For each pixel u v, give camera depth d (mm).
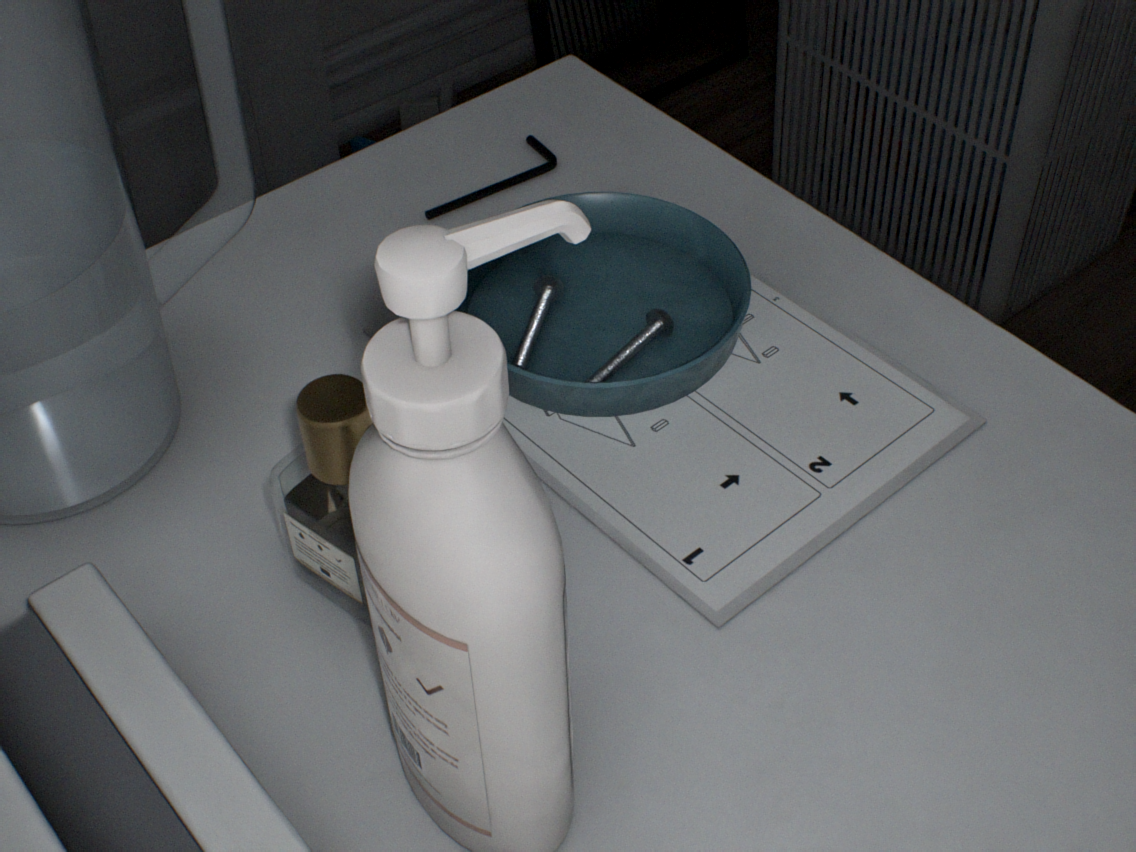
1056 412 578
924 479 555
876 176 1932
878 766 469
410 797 466
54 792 435
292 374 605
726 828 455
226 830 413
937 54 1666
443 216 677
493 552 355
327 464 470
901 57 1759
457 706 389
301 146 1969
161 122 1803
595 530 542
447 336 338
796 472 557
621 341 605
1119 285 1886
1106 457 561
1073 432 570
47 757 438
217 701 493
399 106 2090
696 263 639
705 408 582
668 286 629
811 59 1839
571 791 442
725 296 623
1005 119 1634
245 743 481
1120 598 513
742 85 2233
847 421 575
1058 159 1804
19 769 433
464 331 350
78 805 427
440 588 359
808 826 455
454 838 449
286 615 518
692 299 622
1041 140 1626
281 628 514
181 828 418
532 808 423
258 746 480
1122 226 1972
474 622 360
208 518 551
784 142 1963
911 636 505
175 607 521
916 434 569
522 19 2261
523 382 571
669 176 694
